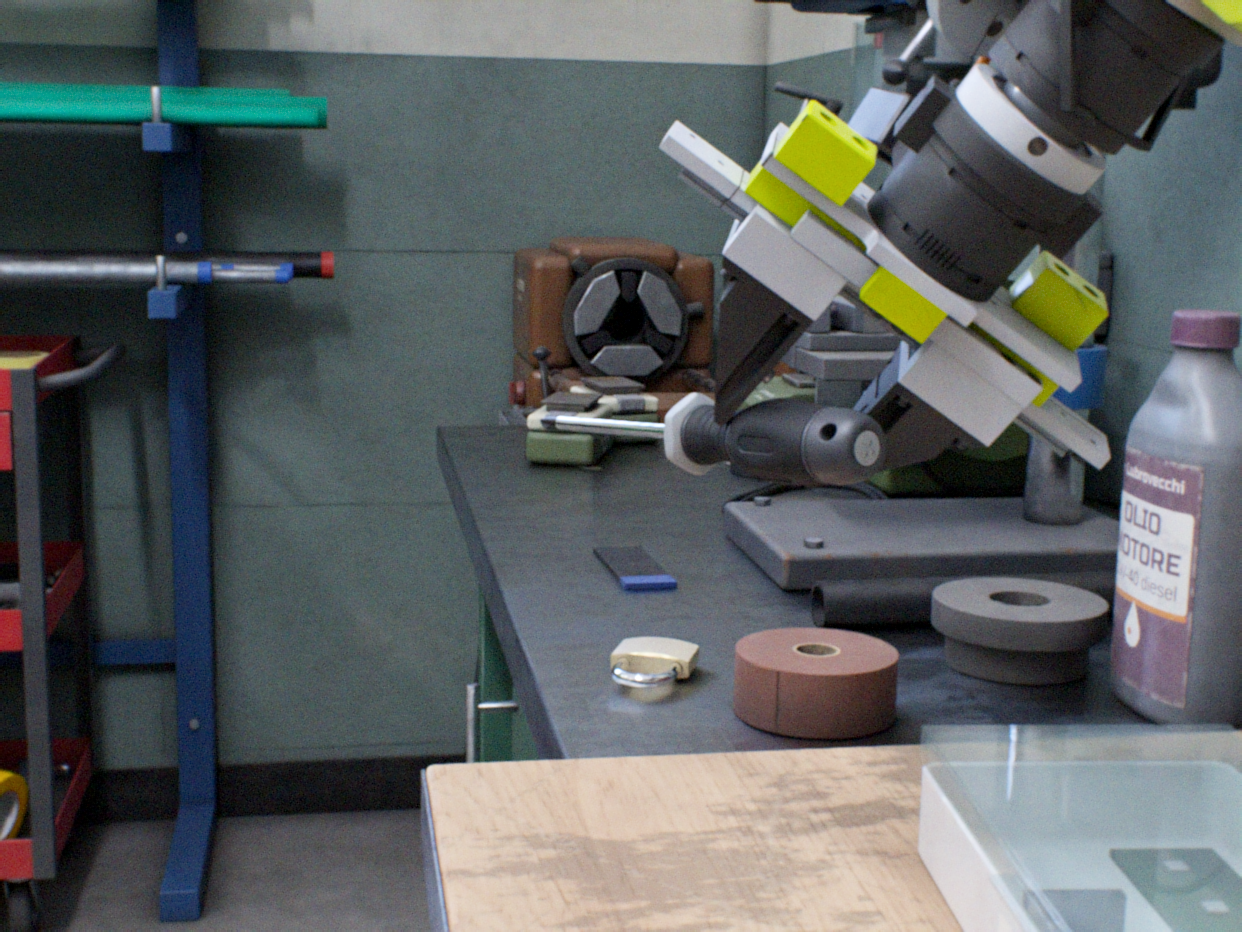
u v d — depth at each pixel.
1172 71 0.550
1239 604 0.947
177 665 2.892
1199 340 0.955
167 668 2.951
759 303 0.614
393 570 2.989
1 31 2.720
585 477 1.712
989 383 0.609
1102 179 1.340
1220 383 0.951
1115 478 1.636
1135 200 1.591
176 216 2.760
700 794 0.753
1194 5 0.532
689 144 0.606
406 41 2.830
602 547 1.382
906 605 1.168
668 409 2.228
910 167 0.589
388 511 2.968
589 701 1.004
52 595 2.478
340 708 3.017
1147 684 0.979
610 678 1.049
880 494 1.621
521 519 1.507
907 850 0.696
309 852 2.870
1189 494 0.941
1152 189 1.558
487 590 1.356
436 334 2.928
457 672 3.042
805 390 1.908
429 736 3.055
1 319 2.799
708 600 1.241
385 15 2.817
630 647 1.063
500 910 0.633
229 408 2.890
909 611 1.169
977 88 0.571
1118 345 1.627
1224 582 0.943
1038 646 1.036
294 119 2.511
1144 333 1.576
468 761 1.417
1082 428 0.631
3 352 2.689
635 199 2.945
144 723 2.962
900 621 1.173
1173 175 1.518
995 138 0.564
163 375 2.862
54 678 2.921
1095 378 1.353
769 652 0.978
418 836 2.946
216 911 2.640
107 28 2.746
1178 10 0.533
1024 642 1.037
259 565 2.946
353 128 2.842
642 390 2.673
